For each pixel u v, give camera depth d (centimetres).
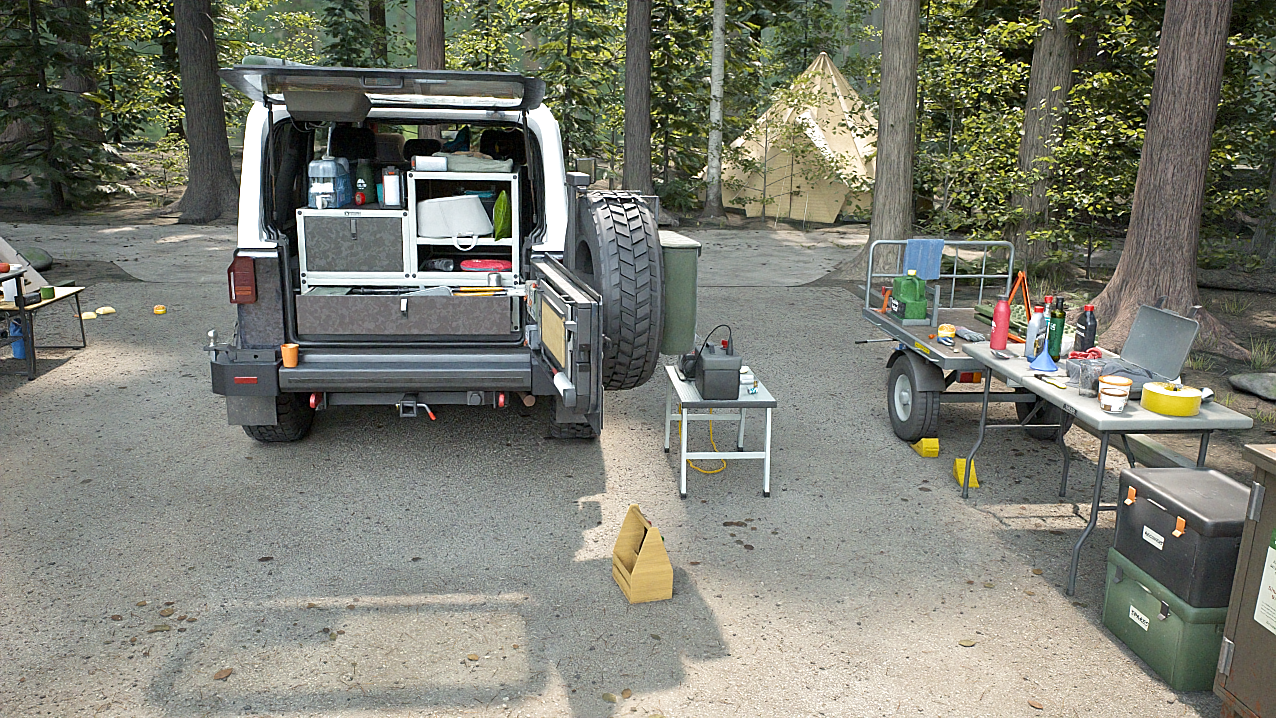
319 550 400.0
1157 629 324.0
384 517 433.6
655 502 457.5
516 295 444.8
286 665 317.4
